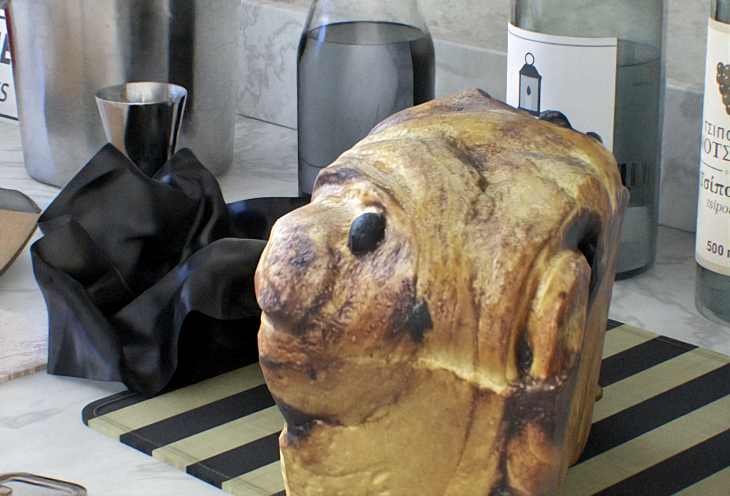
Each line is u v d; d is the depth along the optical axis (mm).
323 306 580
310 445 597
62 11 1074
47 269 826
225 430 771
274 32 1247
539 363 576
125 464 747
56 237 843
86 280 850
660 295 938
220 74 1121
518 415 577
